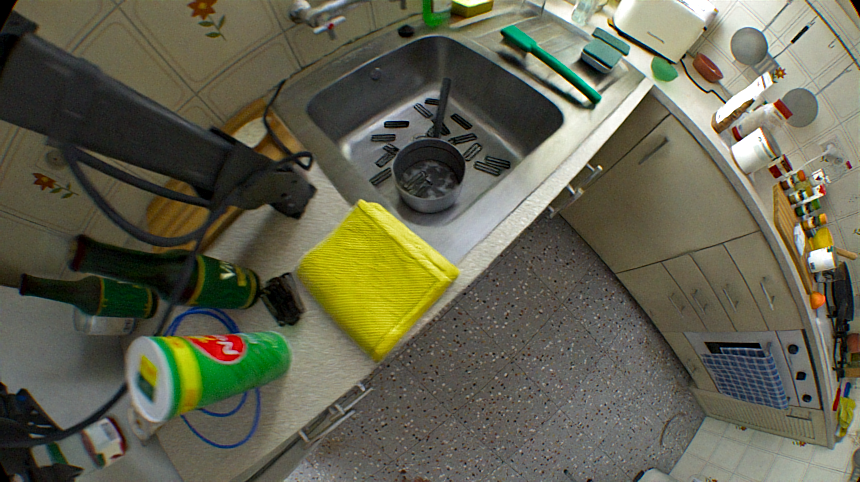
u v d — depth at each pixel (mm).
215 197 169
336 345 275
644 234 796
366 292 277
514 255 1230
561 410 1015
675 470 814
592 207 961
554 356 1093
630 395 1015
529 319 1144
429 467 944
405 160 480
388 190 499
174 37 182
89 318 168
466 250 304
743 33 290
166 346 113
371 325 257
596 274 1203
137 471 144
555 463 932
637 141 595
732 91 469
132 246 305
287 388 258
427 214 485
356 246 294
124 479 115
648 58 469
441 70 526
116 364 231
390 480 918
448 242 307
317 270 274
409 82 526
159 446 213
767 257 366
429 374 1076
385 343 251
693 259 644
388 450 967
